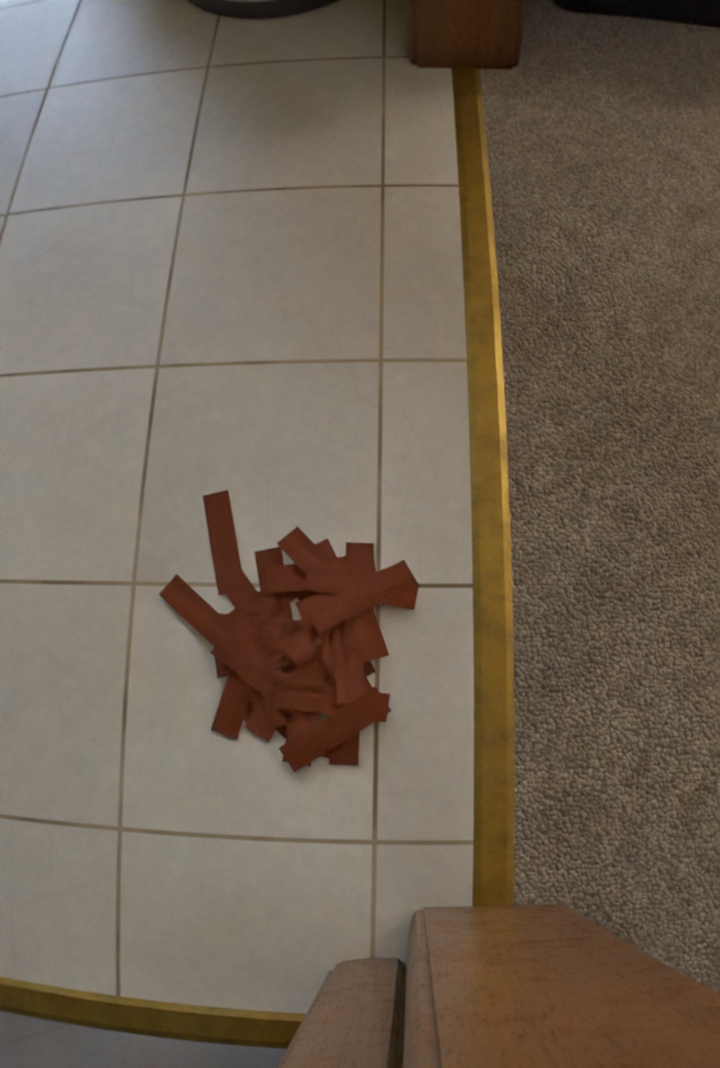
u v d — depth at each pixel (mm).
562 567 797
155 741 766
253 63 1015
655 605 783
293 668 776
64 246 937
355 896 717
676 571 791
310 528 819
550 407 847
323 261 909
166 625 798
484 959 444
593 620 781
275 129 973
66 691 783
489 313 877
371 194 934
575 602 787
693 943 686
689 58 993
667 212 913
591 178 933
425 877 720
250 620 784
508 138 954
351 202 932
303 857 730
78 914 719
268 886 723
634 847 718
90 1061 675
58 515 836
